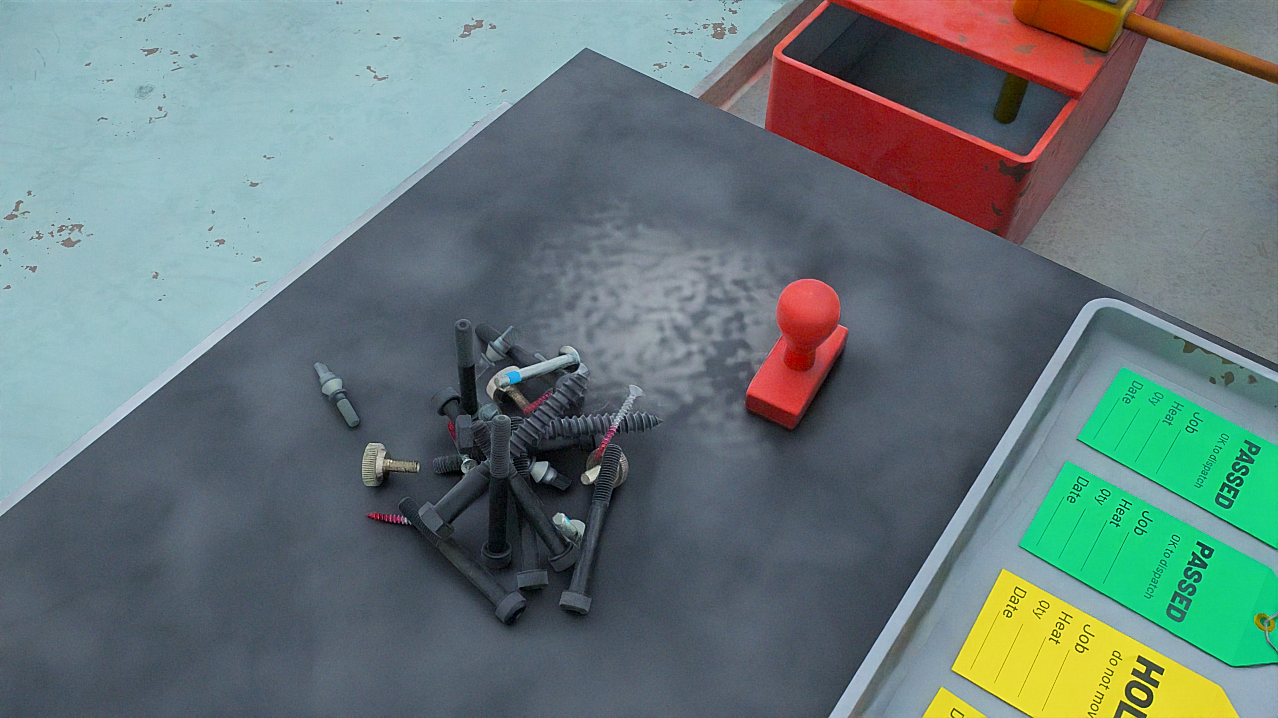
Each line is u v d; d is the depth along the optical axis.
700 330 0.557
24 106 2.134
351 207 1.960
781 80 0.763
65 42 2.264
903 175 0.752
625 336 0.554
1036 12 0.751
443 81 2.187
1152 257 0.838
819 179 0.628
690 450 0.511
